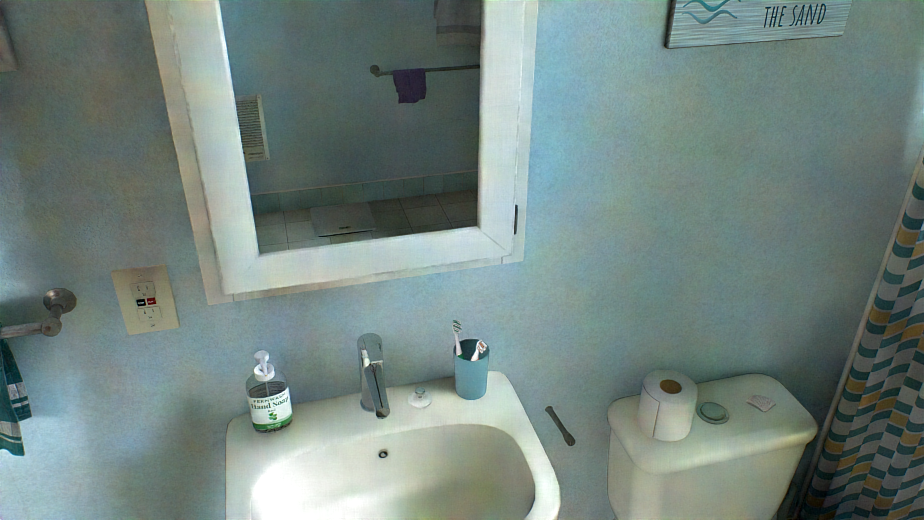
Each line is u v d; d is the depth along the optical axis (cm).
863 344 165.7
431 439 135.6
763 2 120.7
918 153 149.0
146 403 130.2
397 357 140.0
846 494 178.5
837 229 153.8
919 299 148.3
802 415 155.8
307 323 130.7
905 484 159.8
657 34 120.3
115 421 130.4
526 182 110.3
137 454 135.3
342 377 138.9
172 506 143.9
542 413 158.3
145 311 120.6
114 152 106.9
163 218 113.9
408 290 132.9
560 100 121.7
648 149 131.2
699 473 149.0
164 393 130.2
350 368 138.3
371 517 132.8
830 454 184.4
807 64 131.0
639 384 161.7
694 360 162.5
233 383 133.0
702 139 133.2
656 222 140.1
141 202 111.7
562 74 119.4
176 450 137.3
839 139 141.7
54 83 100.2
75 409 127.0
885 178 150.0
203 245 101.7
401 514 133.4
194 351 127.5
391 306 133.7
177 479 140.8
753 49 126.5
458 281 134.8
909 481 159.3
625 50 120.2
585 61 119.4
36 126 102.4
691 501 153.3
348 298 130.3
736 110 132.0
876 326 162.9
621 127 127.4
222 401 134.4
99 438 131.4
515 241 115.2
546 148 125.6
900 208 155.1
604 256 140.9
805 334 168.0
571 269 140.4
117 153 107.1
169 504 143.4
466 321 140.0
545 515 117.1
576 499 176.4
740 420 154.2
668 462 144.7
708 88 128.1
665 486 148.2
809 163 142.7
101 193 109.4
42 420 126.4
